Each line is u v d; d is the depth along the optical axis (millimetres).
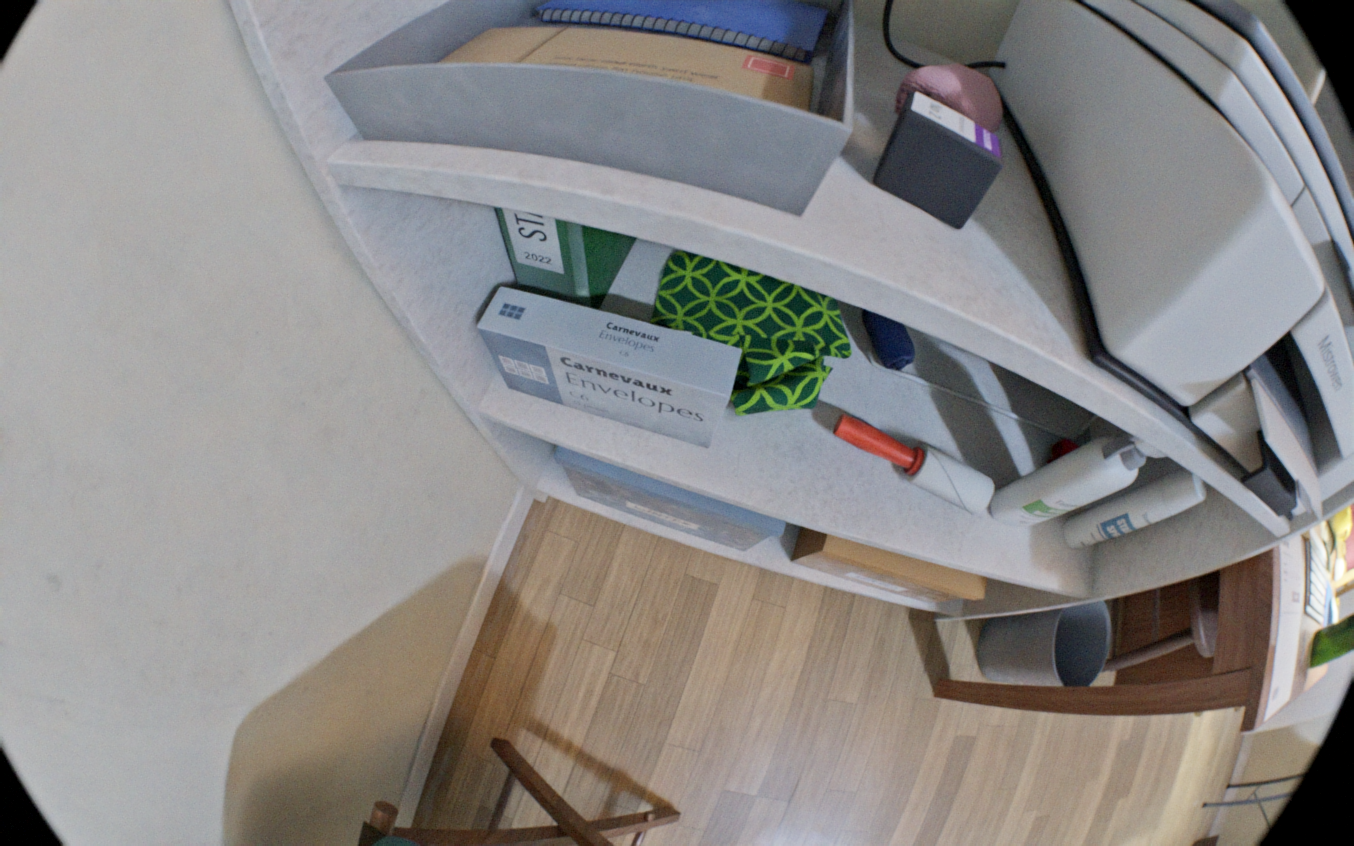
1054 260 185
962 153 150
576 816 474
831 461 492
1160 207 102
